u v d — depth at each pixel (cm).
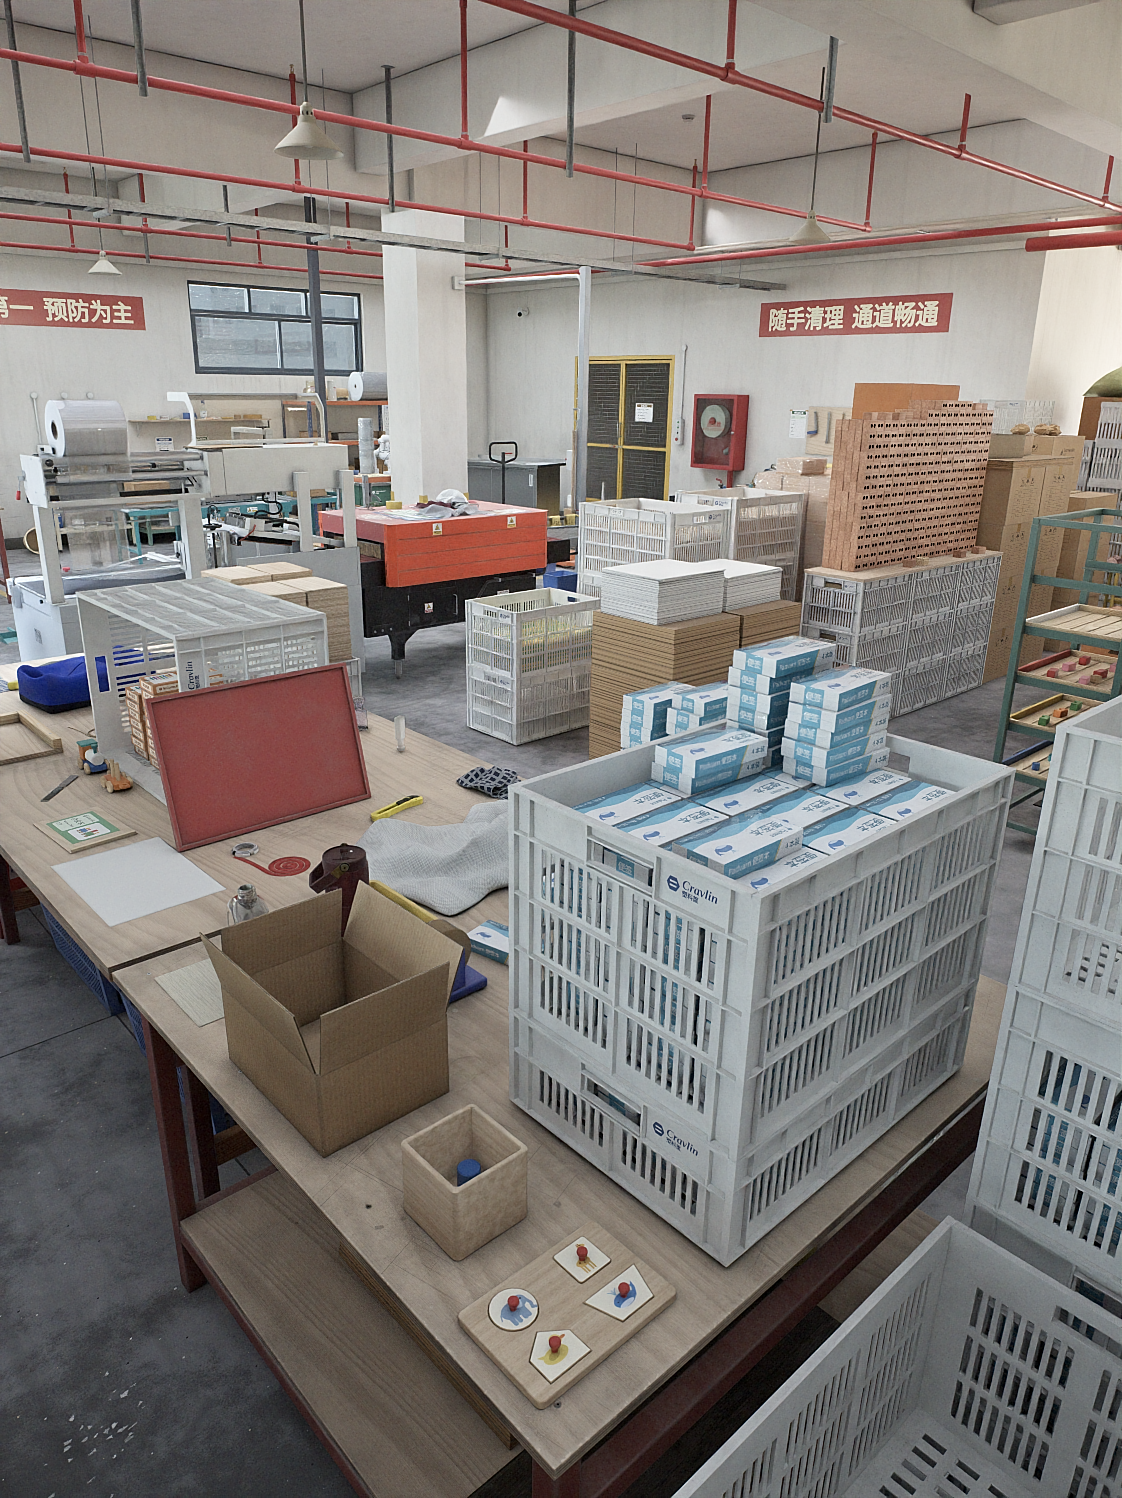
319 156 455.4
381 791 270.8
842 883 119.6
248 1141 231.1
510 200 882.3
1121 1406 123.6
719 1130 120.5
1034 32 469.0
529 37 620.6
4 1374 189.5
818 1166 136.2
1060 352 971.0
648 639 445.8
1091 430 970.5
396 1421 162.8
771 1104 122.8
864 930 127.0
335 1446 159.9
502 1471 155.3
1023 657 694.7
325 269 1293.1
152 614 256.1
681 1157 126.8
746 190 996.7
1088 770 116.9
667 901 118.6
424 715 578.8
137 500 498.2
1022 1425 135.1
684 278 1002.4
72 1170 240.0
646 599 442.1
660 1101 127.5
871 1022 135.6
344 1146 143.6
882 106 775.6
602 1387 109.4
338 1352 174.5
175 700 233.3
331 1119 140.6
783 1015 118.4
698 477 1251.0
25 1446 176.5
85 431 474.0
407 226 827.5
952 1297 139.4
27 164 1019.0
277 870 225.7
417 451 883.3
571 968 135.4
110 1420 181.5
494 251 841.0
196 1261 197.3
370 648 724.7
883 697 151.7
